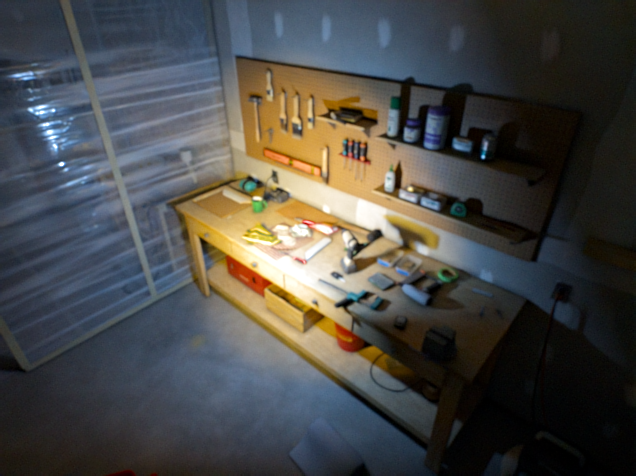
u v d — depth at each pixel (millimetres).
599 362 2020
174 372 2856
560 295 1997
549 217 1899
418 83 2075
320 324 2961
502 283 2214
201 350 3023
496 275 2220
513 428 2465
